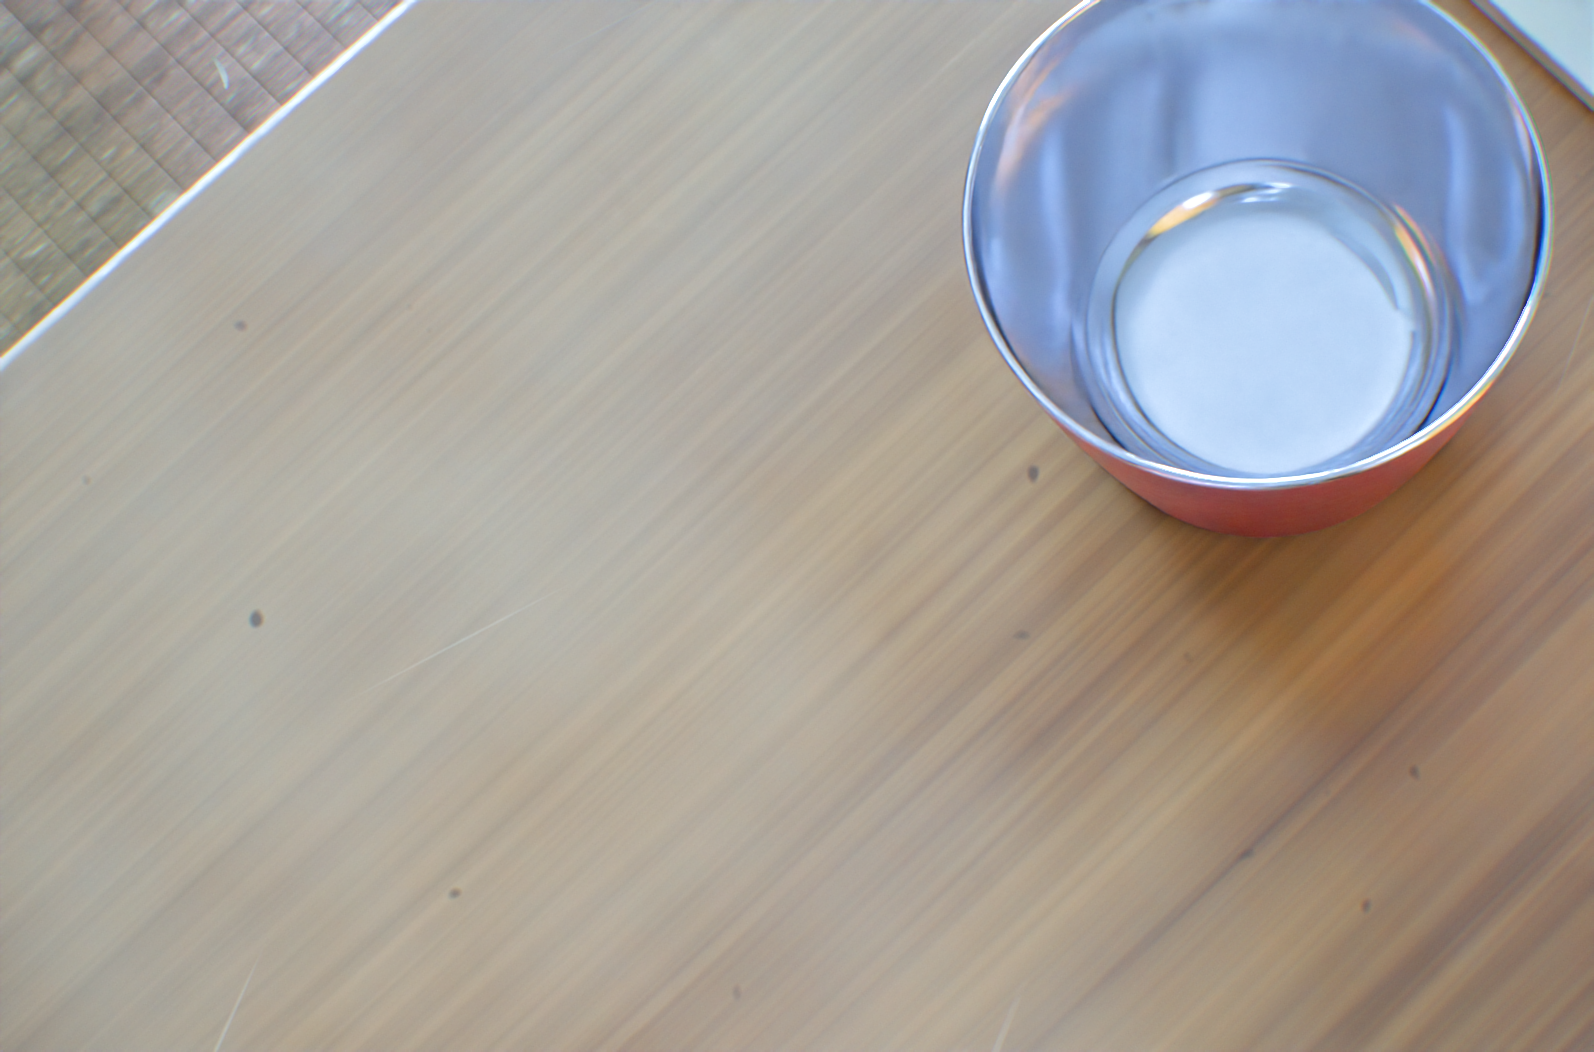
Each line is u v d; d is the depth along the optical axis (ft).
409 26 1.525
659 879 1.385
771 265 1.465
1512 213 1.323
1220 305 1.415
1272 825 1.361
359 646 1.434
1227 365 1.406
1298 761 1.368
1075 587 1.403
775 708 1.402
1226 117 1.402
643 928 1.380
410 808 1.408
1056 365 1.368
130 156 4.170
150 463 1.472
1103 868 1.364
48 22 4.247
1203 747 1.374
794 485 1.432
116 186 4.159
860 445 1.434
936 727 1.391
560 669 1.419
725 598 1.420
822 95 1.488
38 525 1.470
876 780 1.387
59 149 4.186
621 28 1.511
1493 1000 1.327
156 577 1.455
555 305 1.472
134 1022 1.394
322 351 1.479
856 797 1.386
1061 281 1.394
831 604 1.413
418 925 1.392
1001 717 1.389
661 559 1.429
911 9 1.496
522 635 1.426
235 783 1.421
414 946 1.389
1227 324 1.412
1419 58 1.343
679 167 1.485
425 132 1.506
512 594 1.432
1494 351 1.304
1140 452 1.389
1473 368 1.328
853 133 1.480
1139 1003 1.345
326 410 1.470
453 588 1.437
